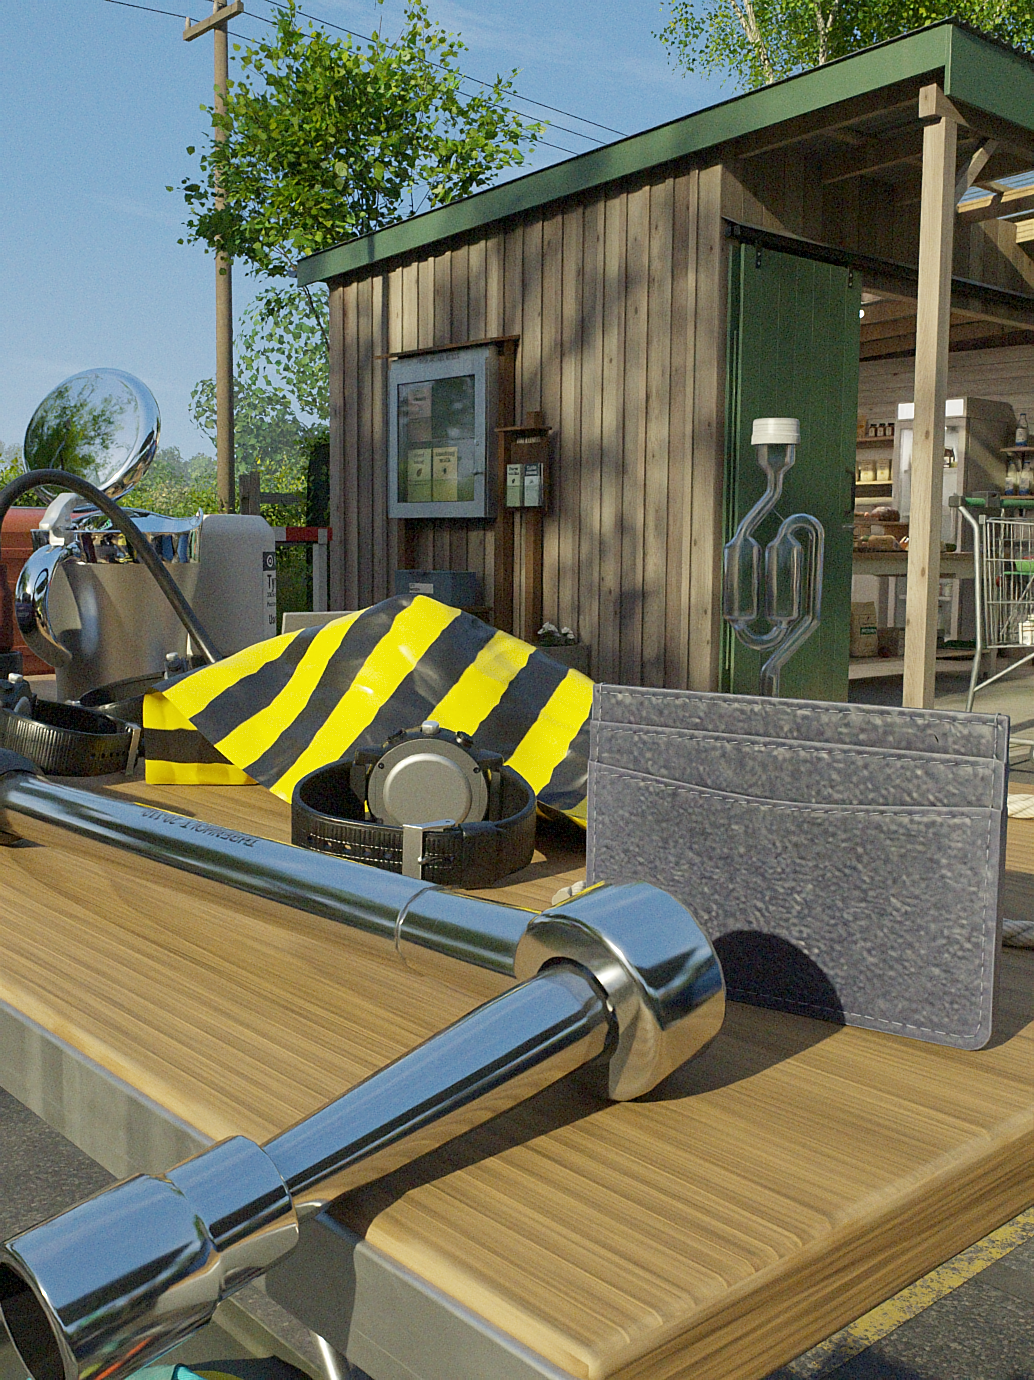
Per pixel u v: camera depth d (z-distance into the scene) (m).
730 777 0.315
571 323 6.711
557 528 6.857
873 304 9.997
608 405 6.559
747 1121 0.253
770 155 6.176
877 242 6.778
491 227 7.105
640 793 0.328
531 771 0.539
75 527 0.911
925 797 0.289
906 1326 1.516
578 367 6.674
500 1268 0.201
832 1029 0.301
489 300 7.153
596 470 6.627
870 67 5.241
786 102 5.540
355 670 0.540
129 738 0.610
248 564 0.978
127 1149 0.274
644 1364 0.185
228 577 0.973
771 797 0.309
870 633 8.070
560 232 6.708
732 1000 0.320
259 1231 0.198
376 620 0.546
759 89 5.650
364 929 0.304
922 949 0.291
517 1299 0.193
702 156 6.034
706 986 0.253
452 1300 0.198
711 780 0.318
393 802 0.462
